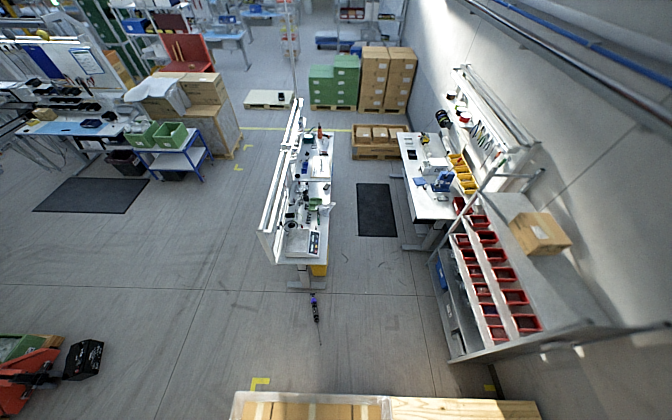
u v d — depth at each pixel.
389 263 3.301
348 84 5.519
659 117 1.074
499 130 2.126
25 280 3.093
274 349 2.616
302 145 3.555
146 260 3.294
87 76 3.619
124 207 3.893
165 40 4.389
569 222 1.682
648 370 1.239
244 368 2.501
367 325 2.784
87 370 2.357
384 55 5.096
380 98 5.657
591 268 1.529
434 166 3.021
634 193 1.316
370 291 3.044
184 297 2.972
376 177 4.435
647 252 1.255
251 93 6.278
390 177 4.403
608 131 1.452
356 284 3.102
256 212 3.865
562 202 1.738
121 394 2.353
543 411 1.851
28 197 4.026
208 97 4.145
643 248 1.272
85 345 2.437
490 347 1.897
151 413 2.264
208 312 2.860
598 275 1.487
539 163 1.947
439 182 2.903
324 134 3.637
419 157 3.397
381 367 2.519
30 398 2.327
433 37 4.294
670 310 1.163
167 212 3.846
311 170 3.171
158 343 2.643
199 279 3.125
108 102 3.589
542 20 1.885
